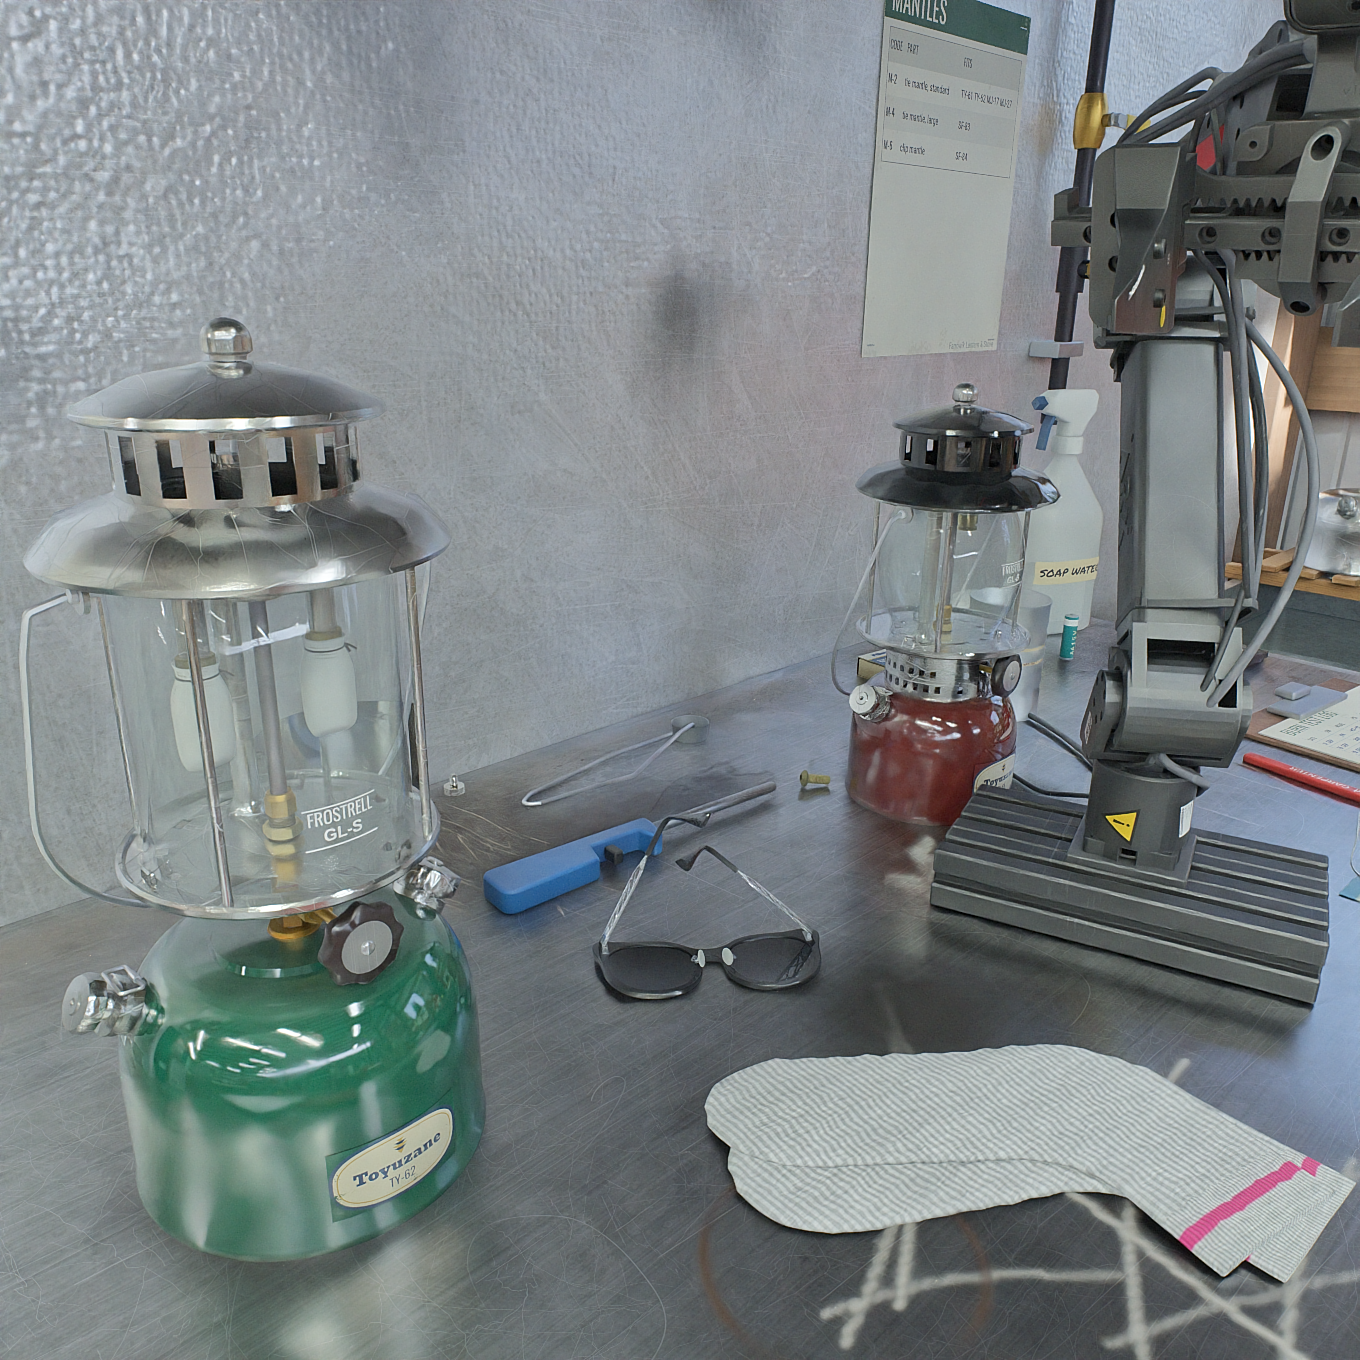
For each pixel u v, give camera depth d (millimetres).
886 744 845
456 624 887
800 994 644
